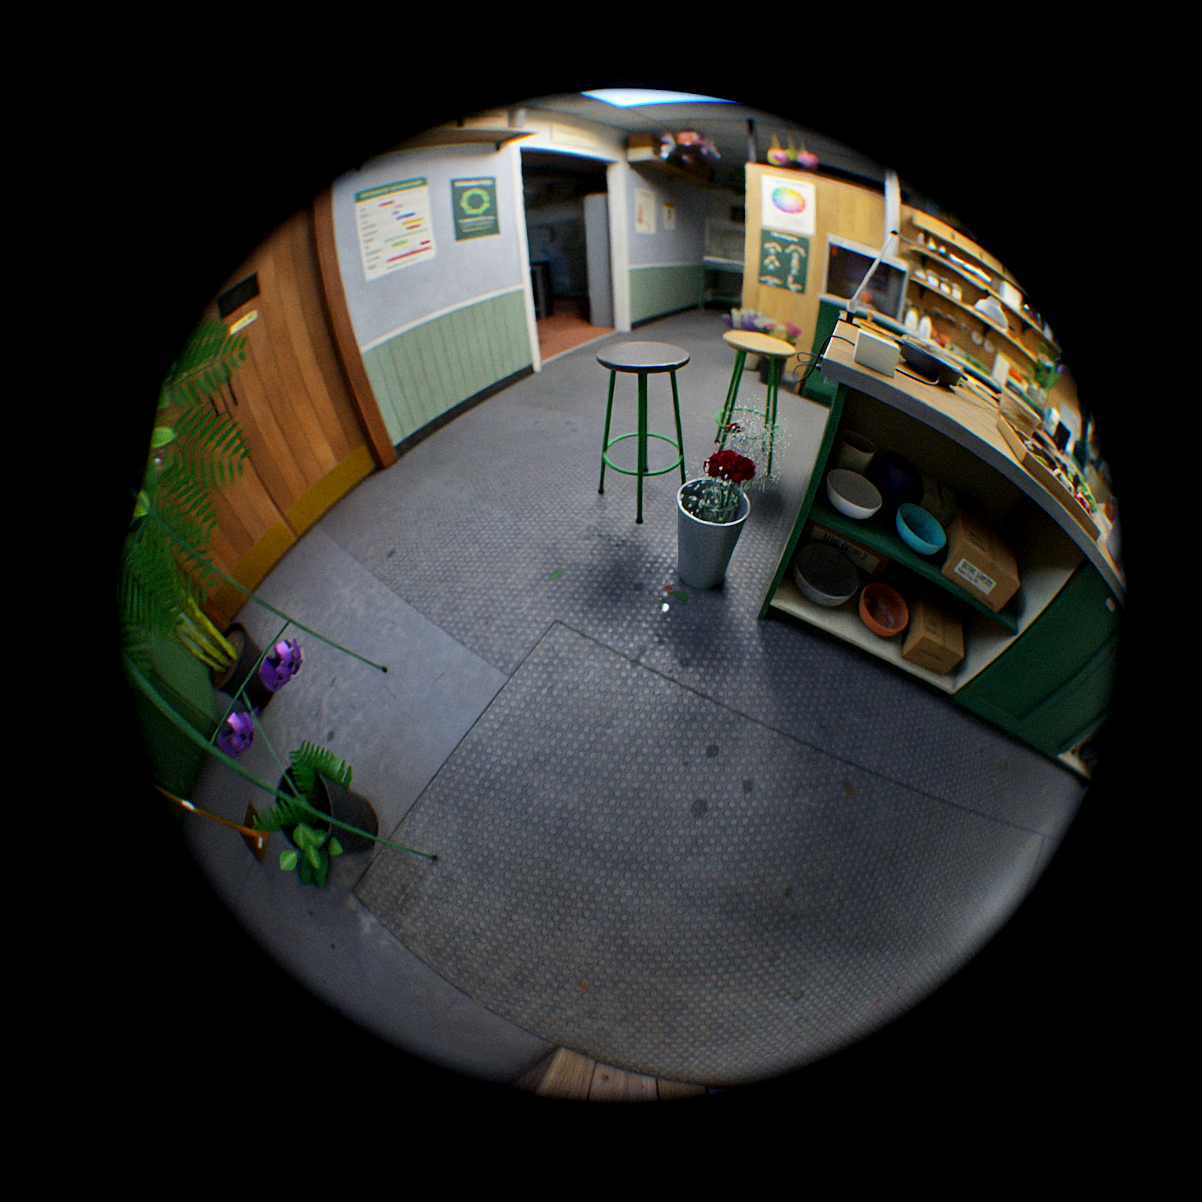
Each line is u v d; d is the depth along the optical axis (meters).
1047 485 0.352
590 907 0.744
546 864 0.819
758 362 2.685
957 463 0.817
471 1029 0.425
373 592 1.392
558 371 2.700
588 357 2.897
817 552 1.207
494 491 1.733
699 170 2.133
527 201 3.753
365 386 1.554
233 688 0.852
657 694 1.115
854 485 0.899
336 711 1.068
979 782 0.777
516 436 2.048
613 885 0.783
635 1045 0.429
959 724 0.935
